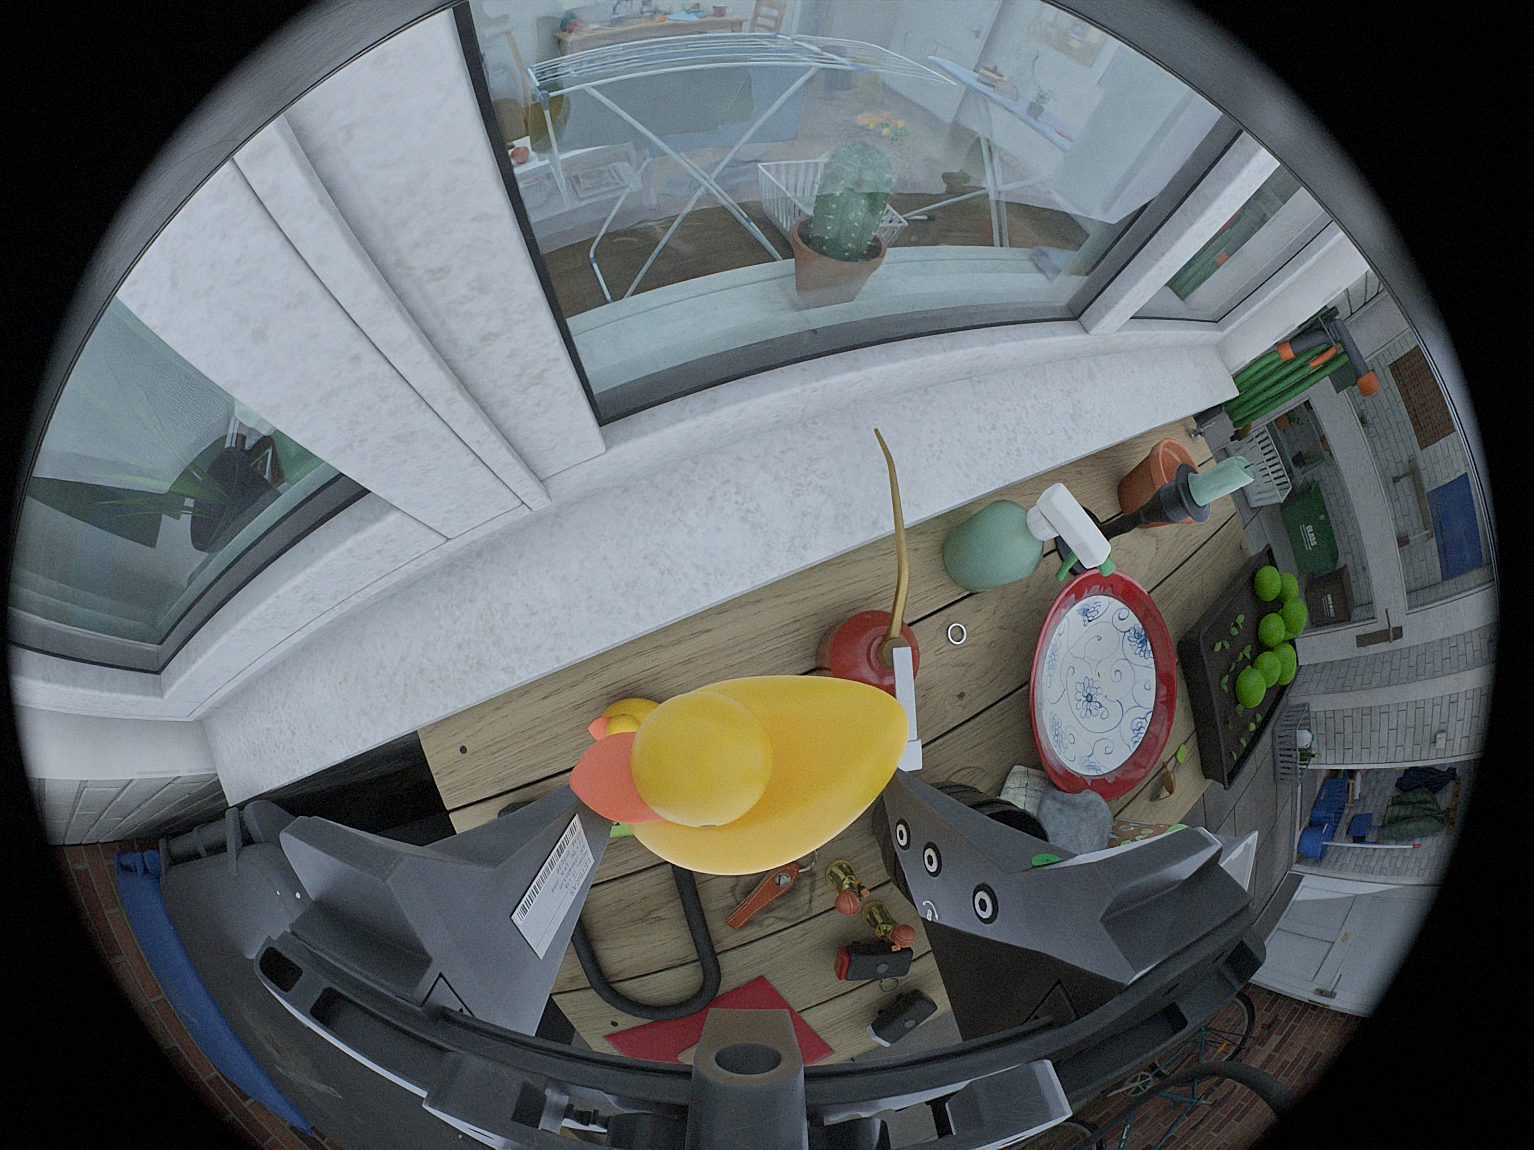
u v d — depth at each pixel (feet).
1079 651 1.369
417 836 1.493
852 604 1.380
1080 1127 2.134
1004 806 0.812
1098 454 1.588
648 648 1.313
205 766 0.712
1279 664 1.164
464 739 1.216
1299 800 4.225
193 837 0.615
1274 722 4.426
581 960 1.059
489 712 1.239
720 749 0.265
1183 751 1.371
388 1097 0.448
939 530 1.447
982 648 1.387
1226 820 4.045
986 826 0.254
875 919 1.142
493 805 1.187
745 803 0.272
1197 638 1.315
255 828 0.703
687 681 1.305
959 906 0.236
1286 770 3.941
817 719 0.347
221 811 1.397
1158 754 1.152
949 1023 3.409
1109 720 1.310
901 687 0.979
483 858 0.205
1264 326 1.062
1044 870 0.170
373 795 3.438
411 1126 0.418
